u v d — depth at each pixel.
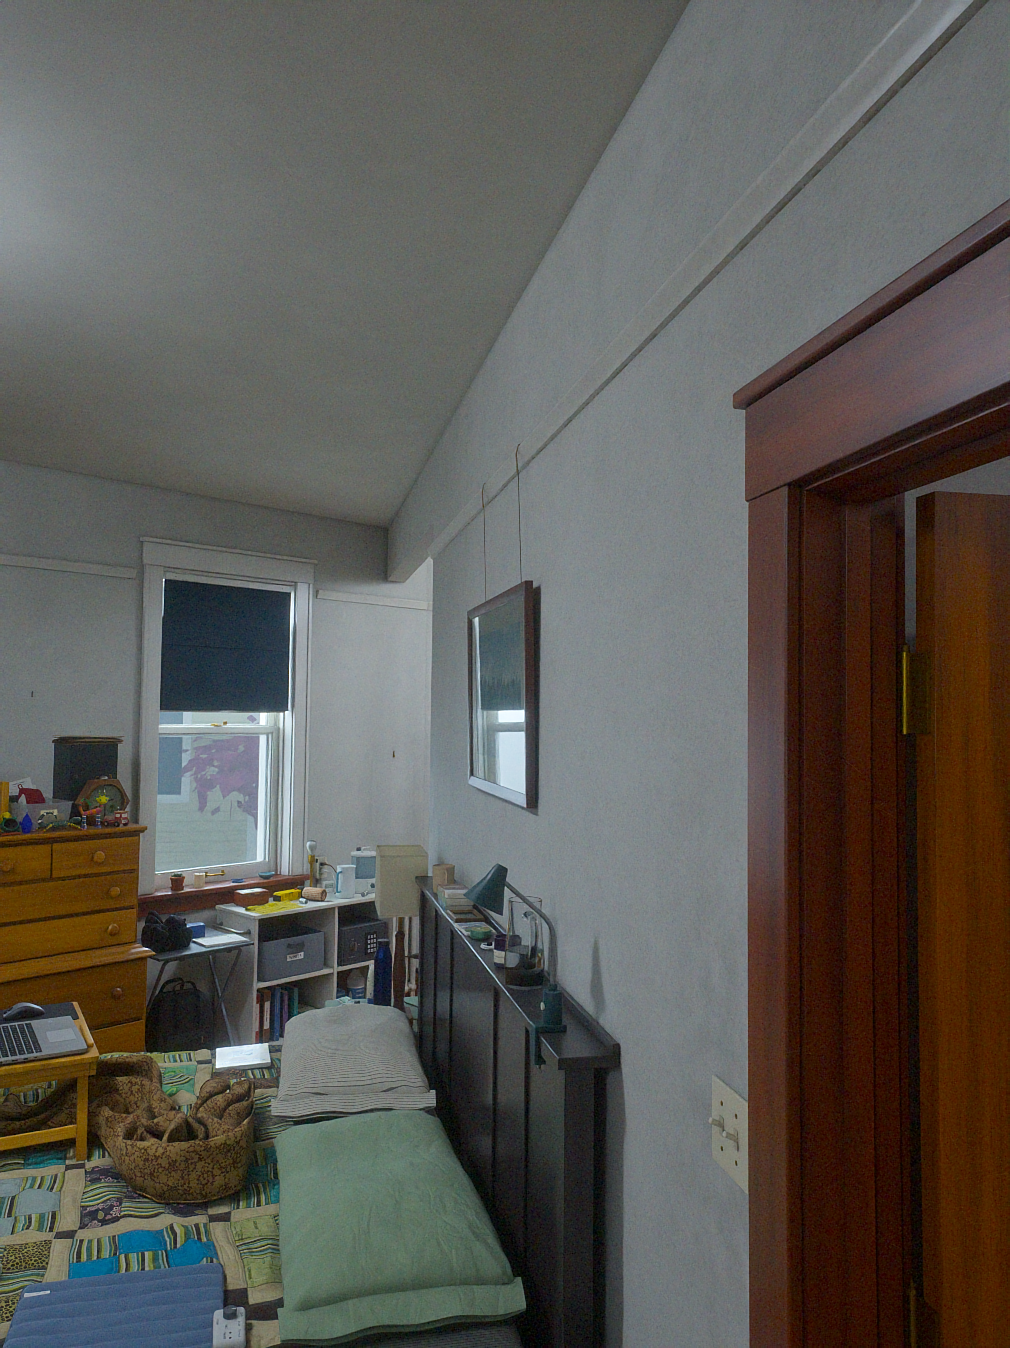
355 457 4.609
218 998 5.112
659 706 1.710
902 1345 1.228
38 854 4.294
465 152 2.095
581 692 2.159
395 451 4.492
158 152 2.117
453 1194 2.152
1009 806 1.230
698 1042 1.526
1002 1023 1.216
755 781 1.314
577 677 2.191
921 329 0.992
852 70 1.167
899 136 1.073
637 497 1.840
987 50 0.943
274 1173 2.643
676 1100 1.606
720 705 1.472
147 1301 2.029
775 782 1.261
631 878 1.829
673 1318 1.605
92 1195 2.510
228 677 5.583
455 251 2.540
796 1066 1.225
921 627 1.244
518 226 2.406
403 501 5.560
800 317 1.268
